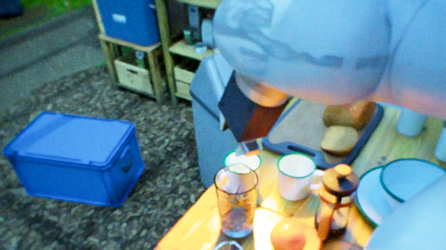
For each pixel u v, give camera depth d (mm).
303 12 269
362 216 887
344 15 256
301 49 272
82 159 1978
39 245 1985
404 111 1074
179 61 3076
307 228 862
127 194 2222
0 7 4116
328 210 753
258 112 435
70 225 2077
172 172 2381
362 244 828
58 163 1998
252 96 421
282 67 292
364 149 1068
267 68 307
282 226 820
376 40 258
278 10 284
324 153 1030
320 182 973
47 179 2129
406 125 1090
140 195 2239
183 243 837
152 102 2988
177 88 2862
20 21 4201
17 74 3333
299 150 1059
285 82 299
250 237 846
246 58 325
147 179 2338
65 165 2018
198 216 894
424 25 251
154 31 2657
